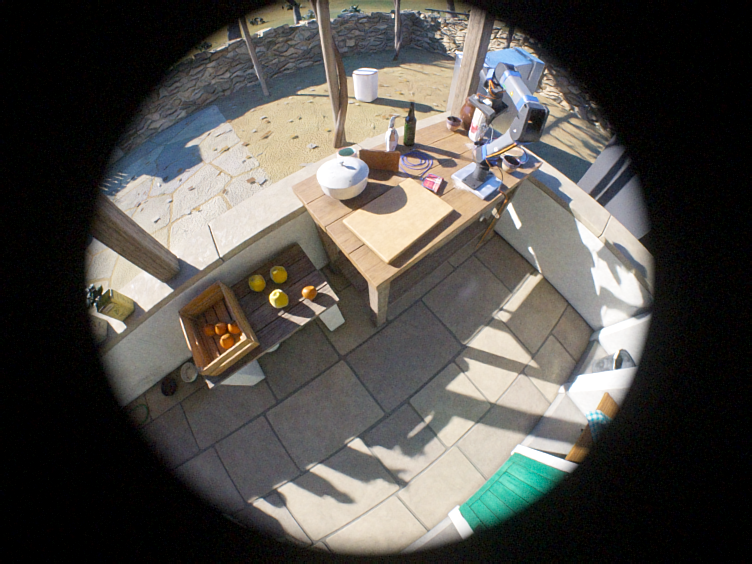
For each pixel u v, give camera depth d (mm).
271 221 1055
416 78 3554
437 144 1068
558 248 1312
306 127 2641
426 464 1029
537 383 1193
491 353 1311
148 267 791
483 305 1465
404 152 1032
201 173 2322
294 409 1193
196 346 885
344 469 1029
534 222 1383
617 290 1032
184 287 925
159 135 3171
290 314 1041
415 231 773
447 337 1376
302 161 2264
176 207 2060
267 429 1130
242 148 2502
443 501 916
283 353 1353
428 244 774
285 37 3434
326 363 1324
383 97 3052
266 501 919
